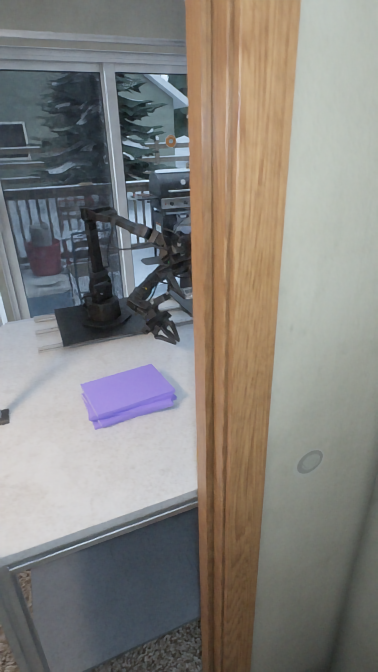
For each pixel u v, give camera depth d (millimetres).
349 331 595
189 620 1166
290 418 621
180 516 1488
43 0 2376
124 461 944
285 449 647
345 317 580
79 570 1311
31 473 918
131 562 1331
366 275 563
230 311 488
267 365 537
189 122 478
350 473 754
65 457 962
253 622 808
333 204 492
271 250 466
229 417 555
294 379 590
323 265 525
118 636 1134
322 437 674
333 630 1021
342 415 672
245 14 355
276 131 410
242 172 413
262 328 508
